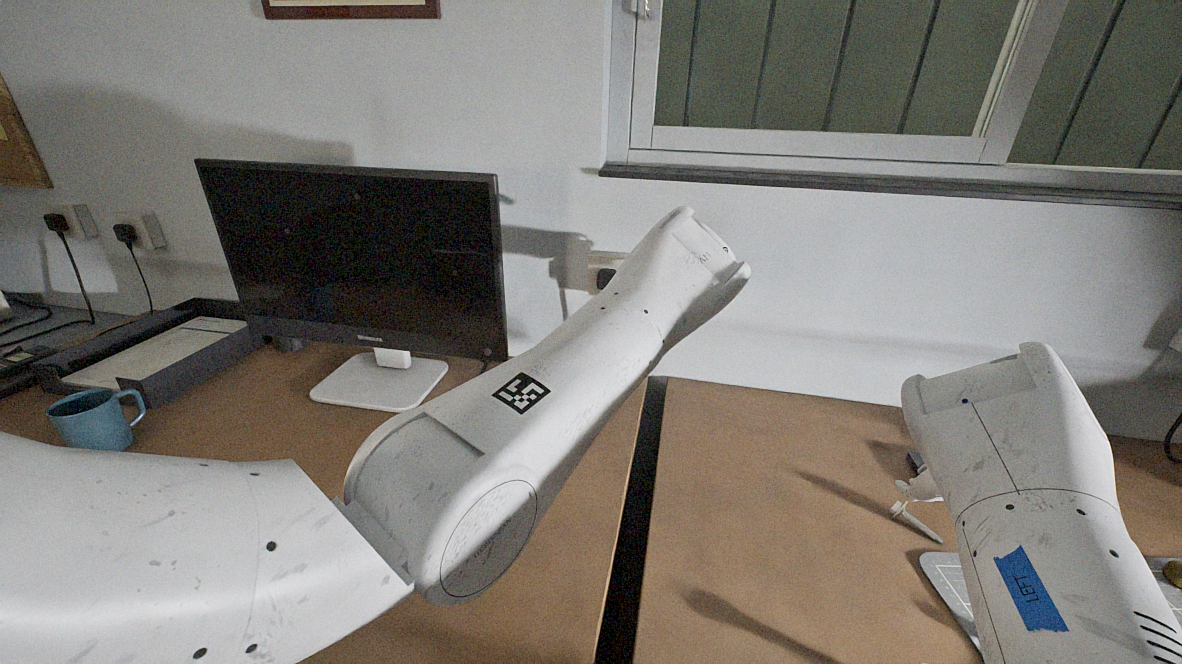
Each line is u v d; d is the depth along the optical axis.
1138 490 0.732
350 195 0.779
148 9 0.906
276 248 0.849
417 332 0.873
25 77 1.029
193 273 1.167
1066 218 0.736
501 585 0.568
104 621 0.140
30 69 1.018
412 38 0.827
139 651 0.146
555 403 0.304
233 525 0.176
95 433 0.723
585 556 0.606
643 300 0.381
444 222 0.770
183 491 0.171
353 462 0.283
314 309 0.892
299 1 0.824
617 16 0.804
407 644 0.505
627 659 1.196
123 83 0.984
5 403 0.865
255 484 0.196
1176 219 0.707
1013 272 0.783
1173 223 0.710
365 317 0.879
